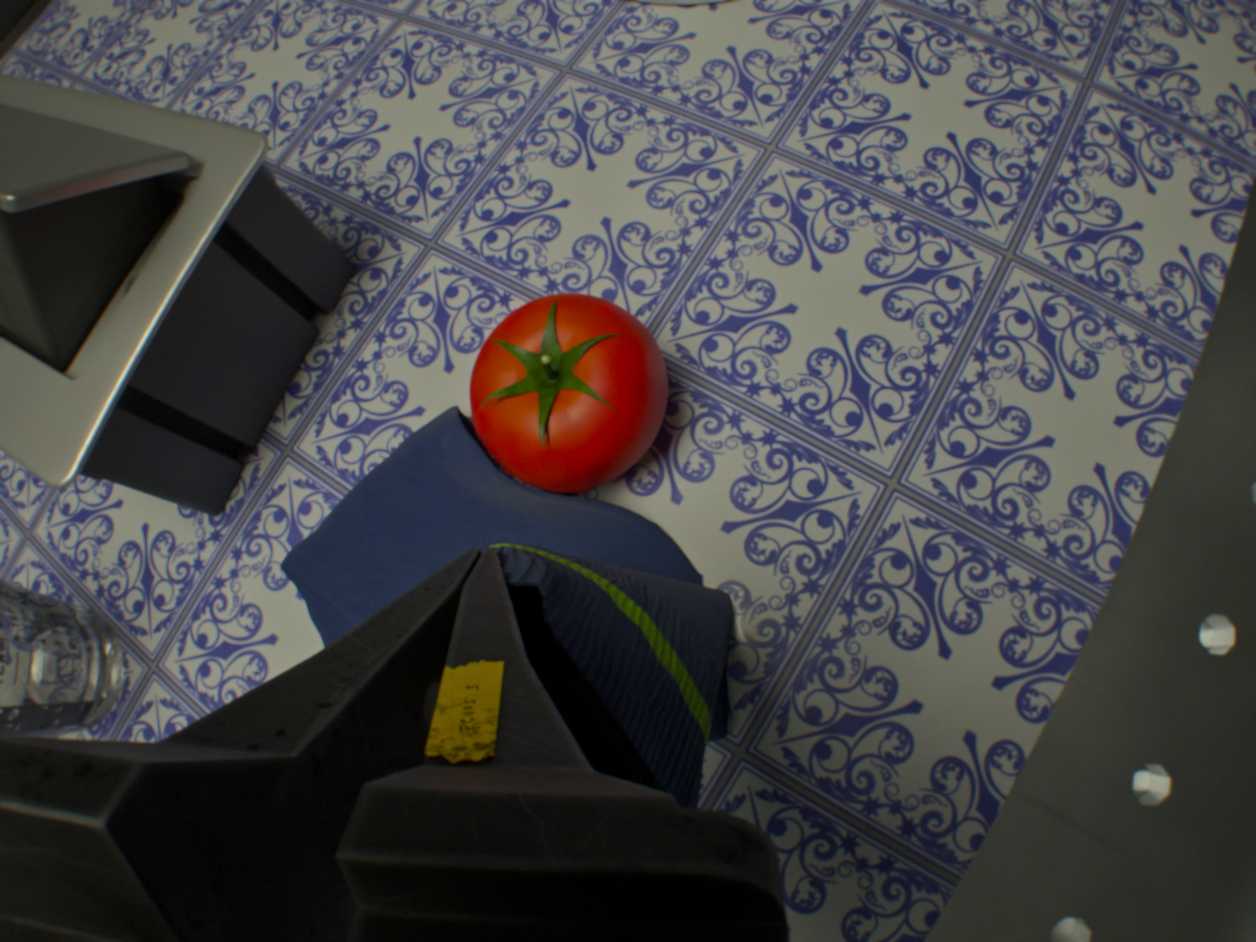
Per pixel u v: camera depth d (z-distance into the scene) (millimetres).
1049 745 204
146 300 197
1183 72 252
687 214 263
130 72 339
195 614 250
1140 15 261
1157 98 250
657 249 261
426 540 239
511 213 274
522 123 285
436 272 272
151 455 218
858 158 260
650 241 262
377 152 292
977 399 231
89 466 196
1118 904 188
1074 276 236
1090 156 247
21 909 52
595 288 260
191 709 241
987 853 199
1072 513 217
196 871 55
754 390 242
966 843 198
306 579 236
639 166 271
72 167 178
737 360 246
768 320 248
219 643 246
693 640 161
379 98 301
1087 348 230
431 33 307
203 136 211
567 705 136
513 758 71
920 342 238
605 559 232
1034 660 208
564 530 233
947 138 257
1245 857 185
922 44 270
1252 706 196
